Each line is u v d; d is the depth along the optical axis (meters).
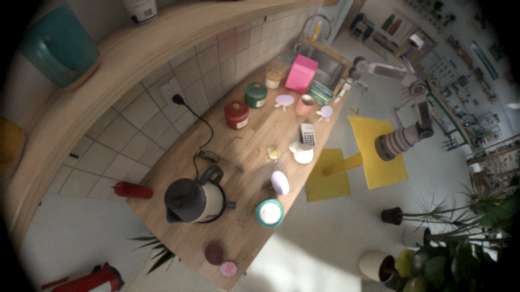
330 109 0.706
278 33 0.713
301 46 1.036
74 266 0.235
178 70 0.374
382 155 0.779
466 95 2.666
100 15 0.113
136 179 0.465
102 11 0.111
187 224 0.472
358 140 0.825
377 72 0.416
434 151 2.237
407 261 0.683
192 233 0.462
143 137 0.404
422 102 0.400
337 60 1.044
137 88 0.288
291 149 0.609
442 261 0.409
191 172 0.550
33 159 0.055
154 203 0.477
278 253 1.219
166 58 0.151
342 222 1.405
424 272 0.481
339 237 1.335
